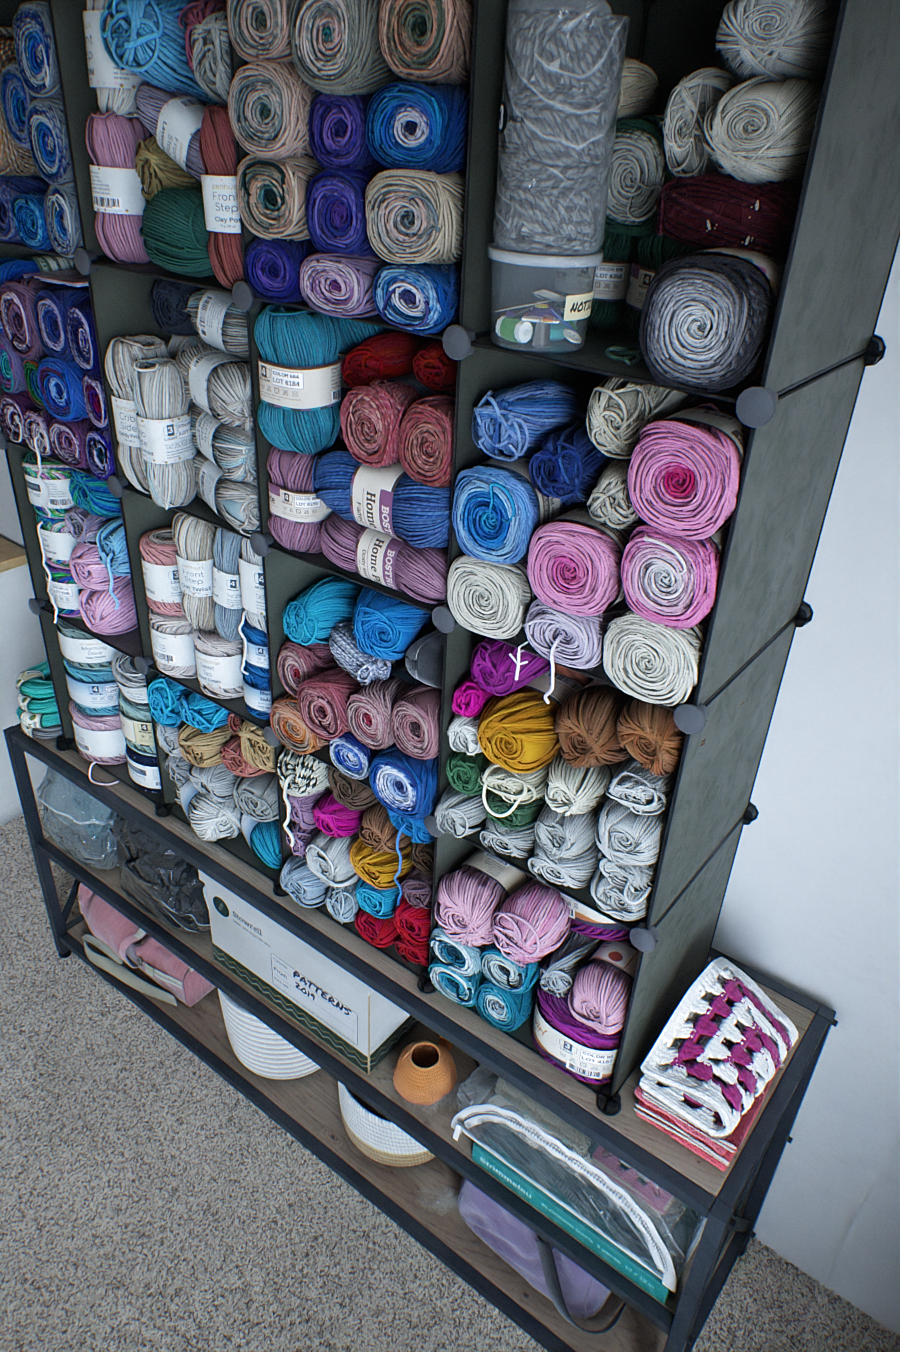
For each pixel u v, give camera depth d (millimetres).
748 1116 1187
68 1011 2100
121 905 1894
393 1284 1648
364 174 932
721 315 755
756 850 1401
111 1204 1747
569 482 916
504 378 1006
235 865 1598
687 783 999
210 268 1123
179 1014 2014
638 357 868
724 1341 1595
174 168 1153
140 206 1190
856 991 1390
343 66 870
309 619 1283
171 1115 1903
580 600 938
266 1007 1699
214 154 1017
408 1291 1642
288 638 1343
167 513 1479
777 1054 1214
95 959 2113
